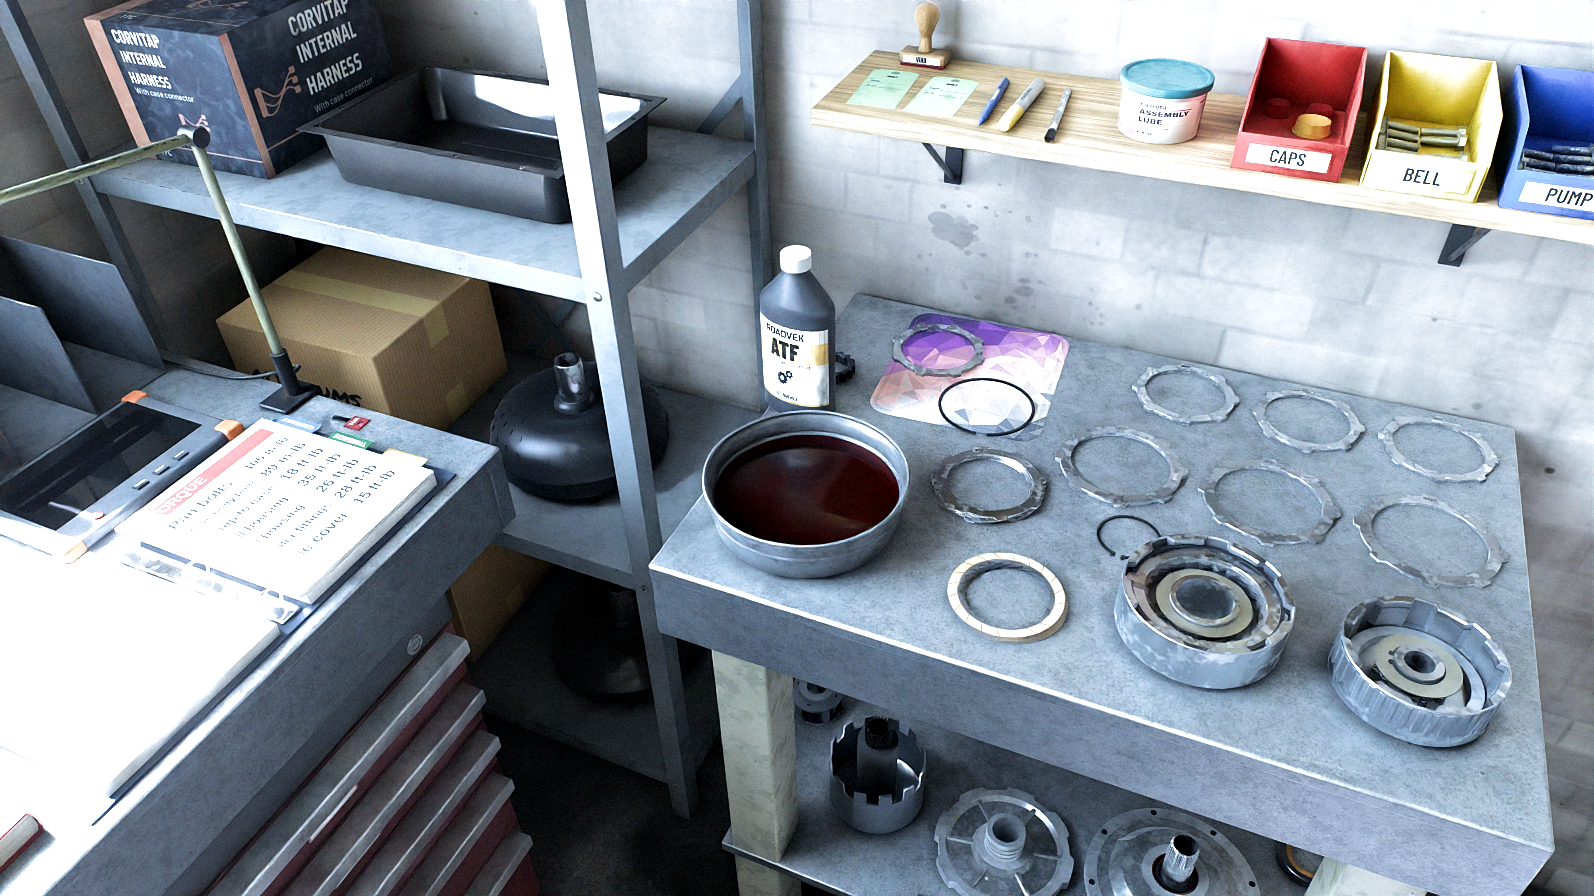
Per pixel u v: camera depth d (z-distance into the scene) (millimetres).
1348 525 1254
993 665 1109
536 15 1639
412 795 1427
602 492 1716
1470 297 1326
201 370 1529
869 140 1534
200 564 1230
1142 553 1146
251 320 1779
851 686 1211
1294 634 1131
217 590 1190
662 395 1961
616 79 1648
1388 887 1096
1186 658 1056
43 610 1160
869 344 1569
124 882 1005
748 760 1458
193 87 1482
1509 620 1137
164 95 1513
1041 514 1282
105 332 1539
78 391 1436
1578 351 1311
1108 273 1503
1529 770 999
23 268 1528
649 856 1937
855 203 1604
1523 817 962
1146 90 1161
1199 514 1275
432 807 1439
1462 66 1167
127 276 1693
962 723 1169
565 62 1121
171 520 1258
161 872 1043
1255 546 1231
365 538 1234
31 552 1257
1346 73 1217
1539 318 1307
